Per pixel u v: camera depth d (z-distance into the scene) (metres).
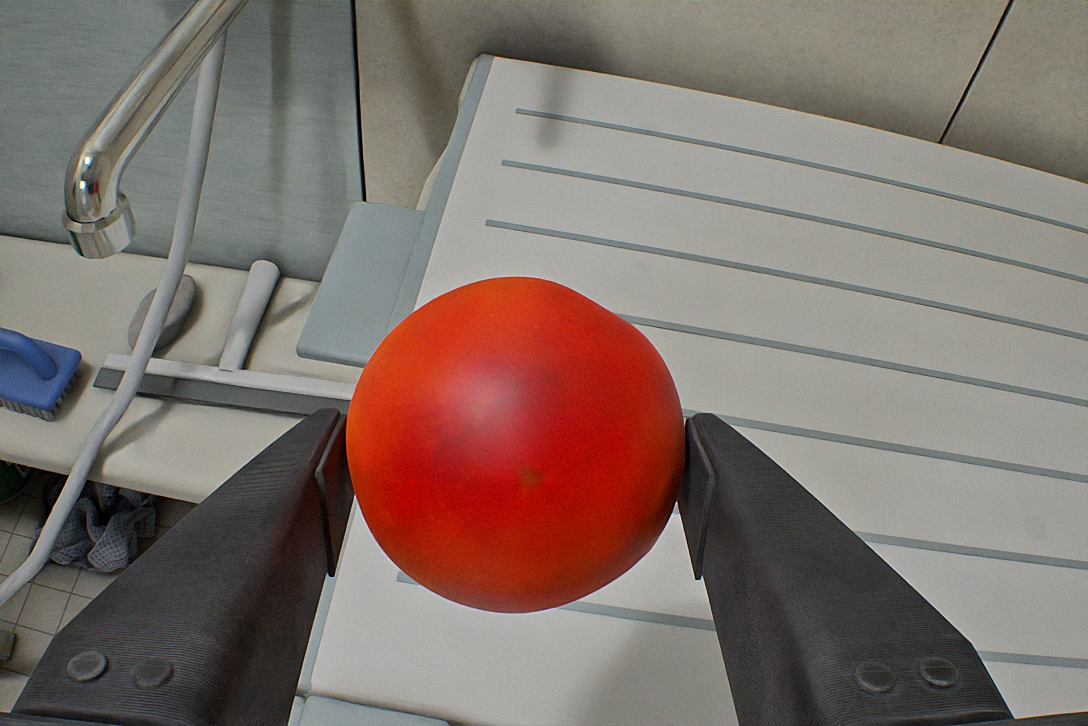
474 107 0.488
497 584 0.128
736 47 0.519
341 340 0.383
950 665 0.087
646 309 0.412
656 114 0.504
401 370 0.129
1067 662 0.325
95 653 0.084
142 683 0.081
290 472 0.125
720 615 0.125
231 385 0.656
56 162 0.663
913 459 0.379
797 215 0.464
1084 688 0.319
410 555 0.130
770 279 0.434
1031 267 0.467
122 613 0.091
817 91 0.536
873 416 0.390
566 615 0.320
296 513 0.118
